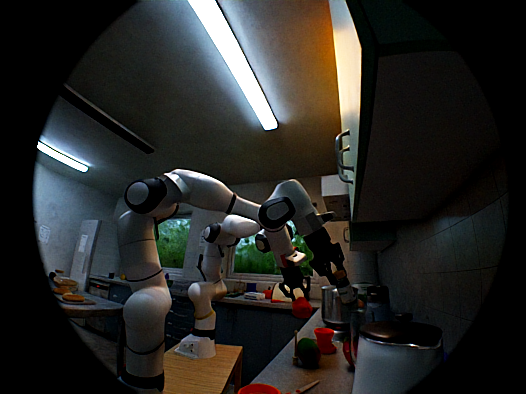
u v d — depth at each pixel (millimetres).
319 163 2647
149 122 1992
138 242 586
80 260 3151
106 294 2790
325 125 1963
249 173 3001
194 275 3087
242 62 1305
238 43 1230
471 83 237
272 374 556
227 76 1488
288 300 2165
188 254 3249
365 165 481
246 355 1947
